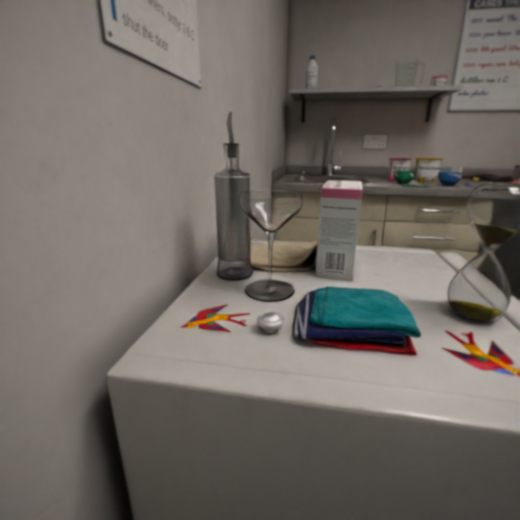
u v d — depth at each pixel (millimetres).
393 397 314
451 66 1852
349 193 534
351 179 2036
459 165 2011
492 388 327
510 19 1729
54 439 317
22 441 281
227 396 322
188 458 362
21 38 257
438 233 1632
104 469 401
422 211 1571
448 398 313
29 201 273
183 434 351
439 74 1875
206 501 381
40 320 292
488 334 421
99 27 344
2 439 262
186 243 612
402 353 378
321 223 563
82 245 339
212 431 342
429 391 322
